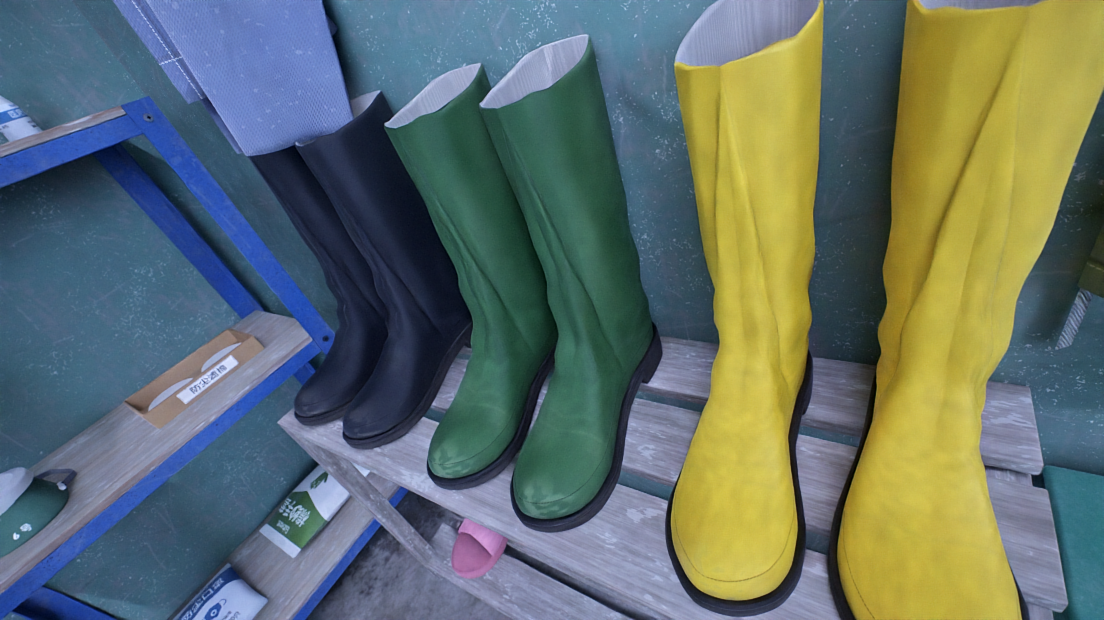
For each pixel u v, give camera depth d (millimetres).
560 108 350
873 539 309
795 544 347
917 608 272
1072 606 353
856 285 433
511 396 525
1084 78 197
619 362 492
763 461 361
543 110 343
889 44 313
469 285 504
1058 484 416
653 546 395
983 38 200
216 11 450
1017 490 349
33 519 643
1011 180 224
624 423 488
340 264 665
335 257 658
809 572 347
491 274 502
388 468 557
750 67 250
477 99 436
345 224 560
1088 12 183
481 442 489
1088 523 388
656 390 537
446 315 656
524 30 432
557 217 393
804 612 329
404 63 527
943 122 228
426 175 437
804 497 390
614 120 446
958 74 213
